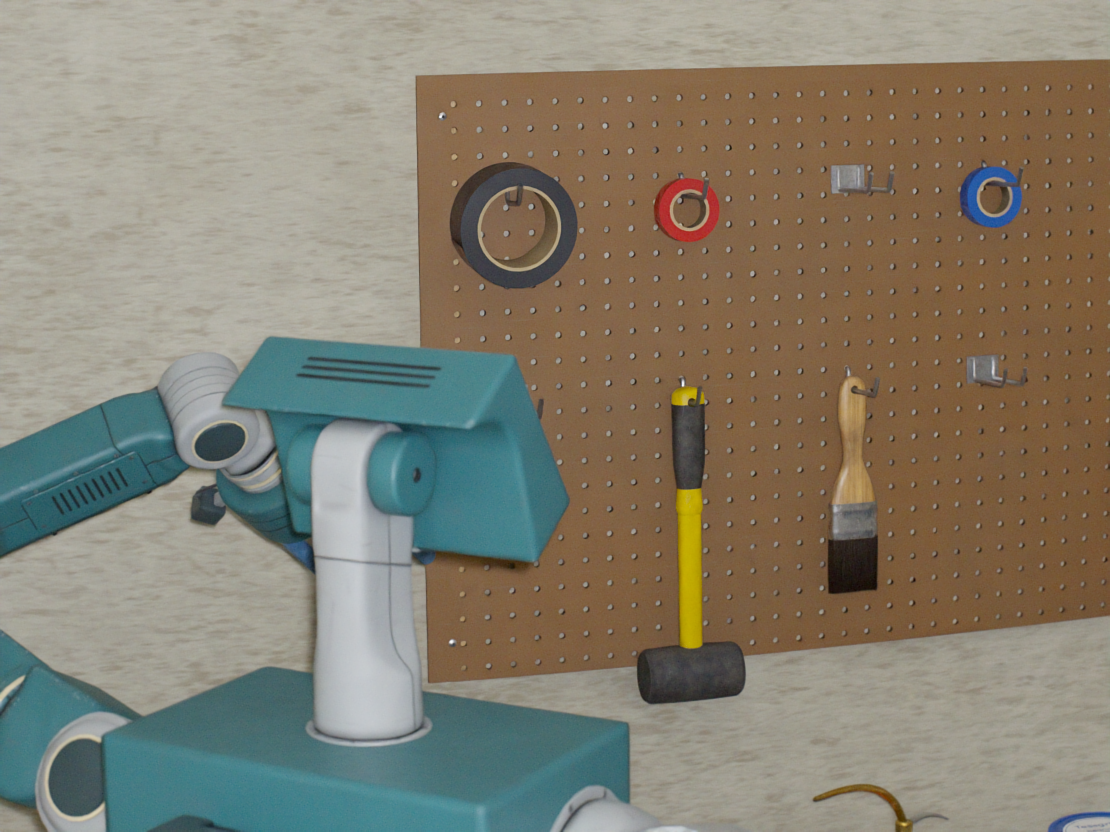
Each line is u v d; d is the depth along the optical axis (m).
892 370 2.506
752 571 2.511
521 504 1.541
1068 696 2.614
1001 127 2.515
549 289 2.411
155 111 2.330
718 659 2.428
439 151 2.375
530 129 2.419
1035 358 2.545
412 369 1.539
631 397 2.440
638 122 2.420
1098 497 2.576
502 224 2.395
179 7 2.328
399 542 1.551
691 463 2.424
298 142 2.365
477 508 1.560
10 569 2.327
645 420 2.445
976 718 2.588
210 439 1.903
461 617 2.420
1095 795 2.633
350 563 1.517
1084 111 2.537
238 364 2.367
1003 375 2.448
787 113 2.457
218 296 2.357
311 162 2.370
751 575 2.485
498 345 2.403
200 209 2.347
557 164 2.404
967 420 2.531
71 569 2.342
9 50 2.292
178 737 1.537
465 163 2.382
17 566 2.329
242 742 1.528
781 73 2.453
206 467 1.926
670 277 2.440
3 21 2.288
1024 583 2.562
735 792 2.526
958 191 2.509
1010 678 2.594
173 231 2.342
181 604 2.370
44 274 2.315
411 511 1.522
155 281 2.342
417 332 2.407
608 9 2.429
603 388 2.432
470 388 1.507
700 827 1.461
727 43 2.462
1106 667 2.622
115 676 2.360
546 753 1.501
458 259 2.387
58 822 1.653
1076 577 2.577
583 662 2.449
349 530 1.515
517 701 2.461
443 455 1.558
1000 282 2.528
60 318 2.322
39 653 2.340
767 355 2.471
